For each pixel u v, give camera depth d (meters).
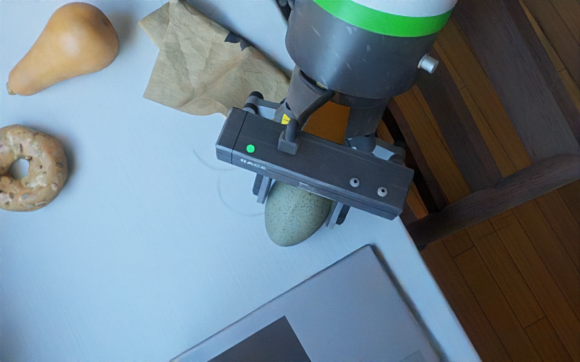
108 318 0.577
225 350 0.561
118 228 0.592
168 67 0.601
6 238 0.590
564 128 0.469
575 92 1.394
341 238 0.590
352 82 0.395
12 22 0.628
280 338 0.563
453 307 1.312
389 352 0.561
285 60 0.621
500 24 0.497
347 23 0.369
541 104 0.487
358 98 0.420
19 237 0.590
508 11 0.477
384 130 1.378
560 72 1.402
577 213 1.346
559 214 1.346
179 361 0.560
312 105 0.399
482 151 0.599
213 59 0.614
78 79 0.618
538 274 1.323
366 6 0.356
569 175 0.487
